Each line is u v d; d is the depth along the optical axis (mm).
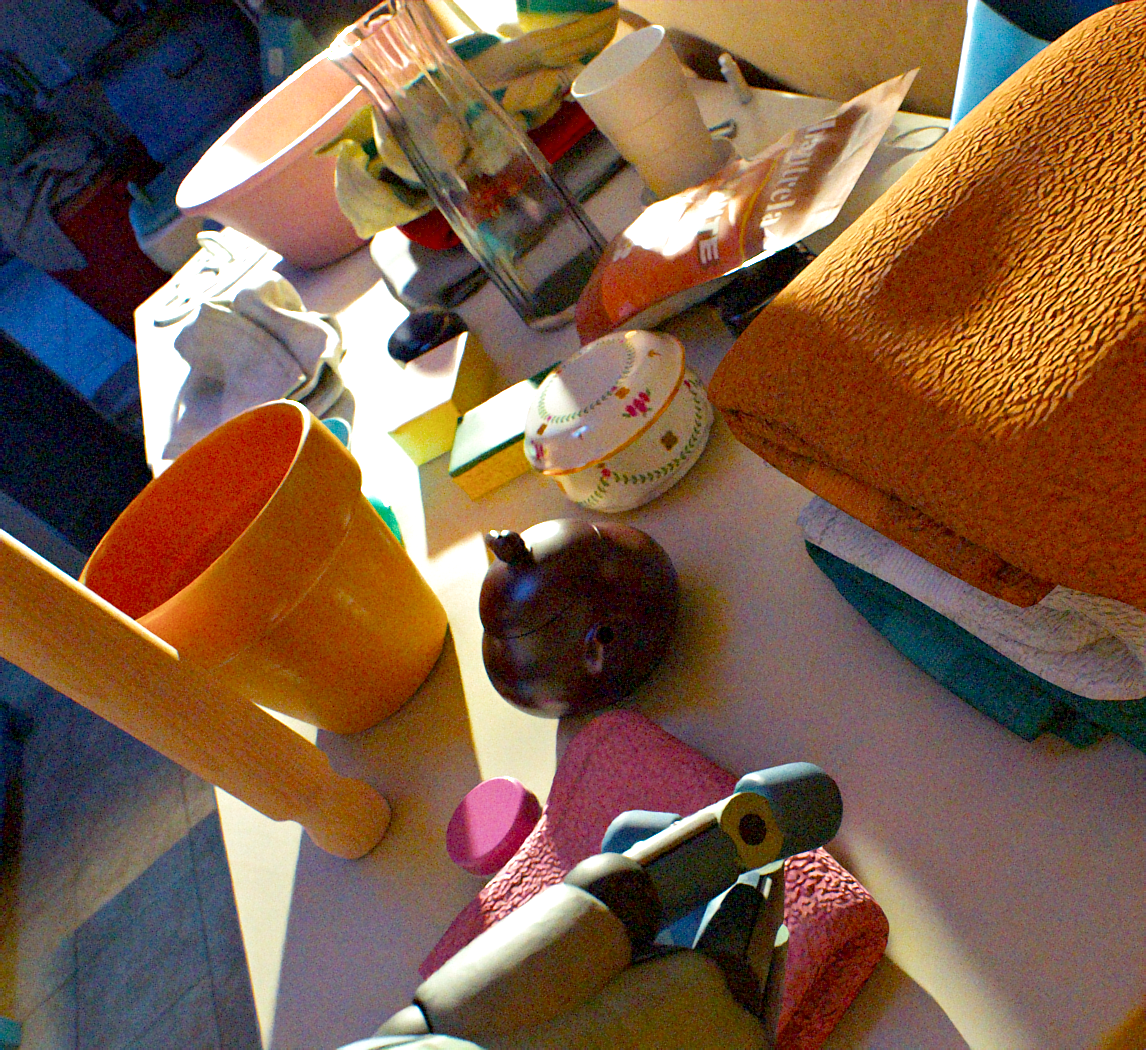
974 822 351
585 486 542
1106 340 280
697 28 868
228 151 1292
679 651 473
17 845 2563
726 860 195
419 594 549
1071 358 282
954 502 277
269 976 473
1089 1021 296
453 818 441
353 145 875
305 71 1316
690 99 695
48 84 7170
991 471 275
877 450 301
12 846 2572
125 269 3832
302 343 886
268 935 491
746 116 803
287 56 2094
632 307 624
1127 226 304
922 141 647
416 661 544
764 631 454
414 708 544
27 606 375
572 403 538
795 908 328
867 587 409
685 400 541
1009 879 333
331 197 1132
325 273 1207
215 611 455
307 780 460
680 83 683
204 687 427
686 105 691
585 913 175
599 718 411
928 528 301
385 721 550
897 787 374
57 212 3652
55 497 2993
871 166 660
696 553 509
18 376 3021
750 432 385
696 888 191
